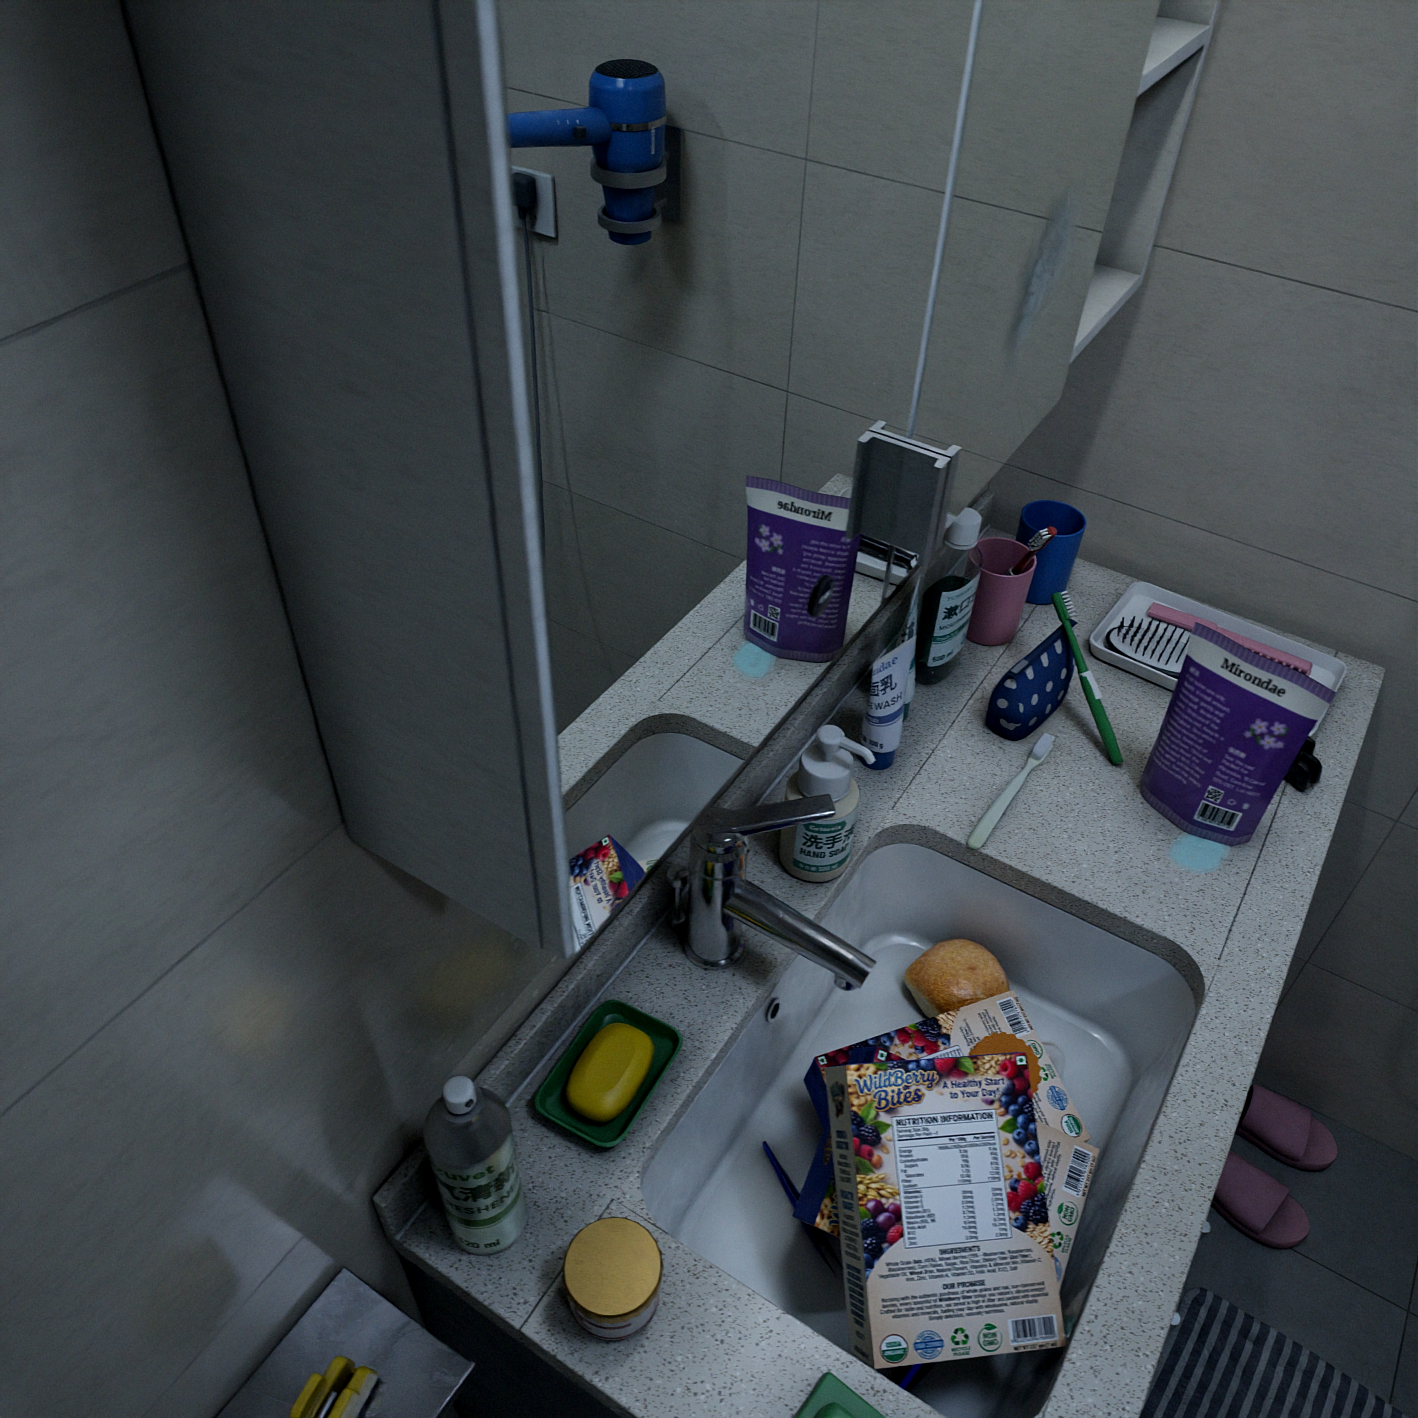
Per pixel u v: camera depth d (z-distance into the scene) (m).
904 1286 0.819
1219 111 1.130
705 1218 1.002
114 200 0.389
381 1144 0.806
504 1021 0.897
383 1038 0.752
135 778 0.494
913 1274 0.823
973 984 1.117
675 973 1.013
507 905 0.574
